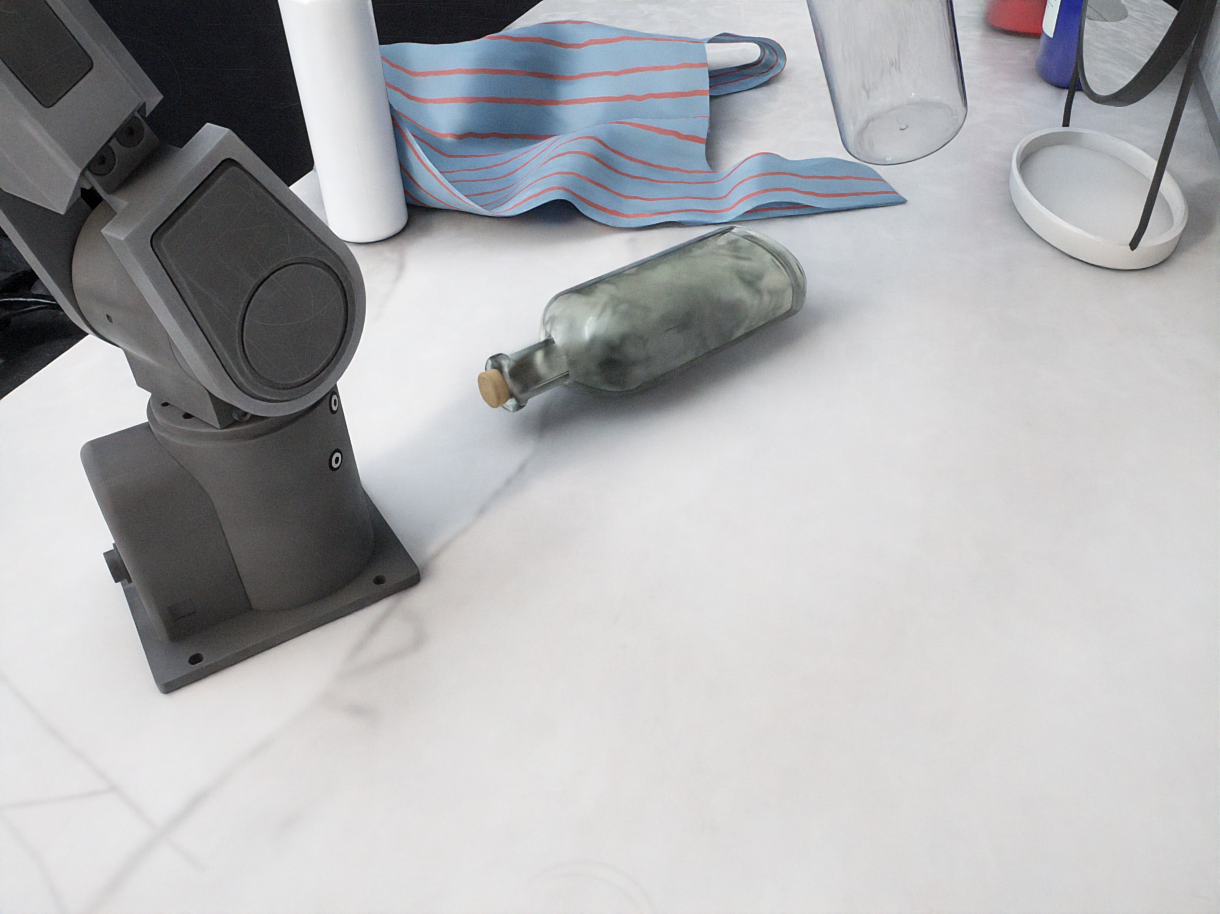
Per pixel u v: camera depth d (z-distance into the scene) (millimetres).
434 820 316
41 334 2457
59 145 255
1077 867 296
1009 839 304
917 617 374
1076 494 424
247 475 342
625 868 301
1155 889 290
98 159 269
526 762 331
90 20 255
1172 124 509
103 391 513
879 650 362
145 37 2157
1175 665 352
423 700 353
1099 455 444
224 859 308
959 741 331
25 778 334
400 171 628
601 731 340
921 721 338
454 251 621
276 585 373
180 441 335
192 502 345
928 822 309
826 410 477
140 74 273
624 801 319
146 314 306
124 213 266
